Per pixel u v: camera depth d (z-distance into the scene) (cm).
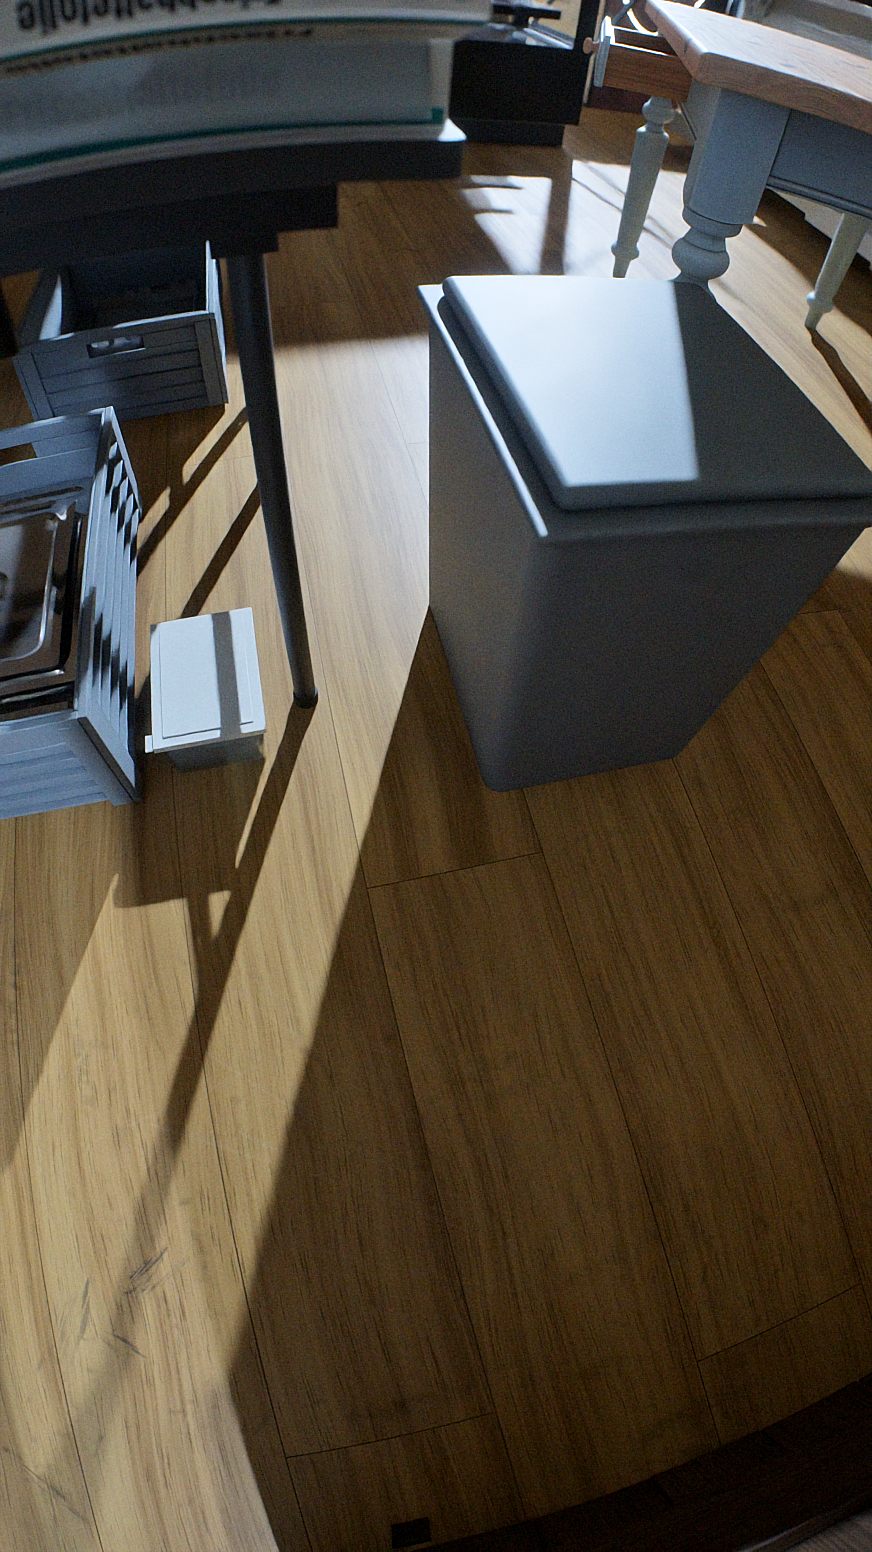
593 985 83.2
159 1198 66.9
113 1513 48.3
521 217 200.0
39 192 27.9
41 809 84.6
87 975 78.3
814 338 176.0
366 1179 70.3
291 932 83.6
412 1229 68.0
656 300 67.4
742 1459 51.7
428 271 171.6
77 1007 76.3
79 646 75.3
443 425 74.4
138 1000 77.6
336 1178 70.1
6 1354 55.5
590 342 60.7
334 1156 71.3
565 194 217.8
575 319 62.9
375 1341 61.6
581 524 50.5
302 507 119.4
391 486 123.6
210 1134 71.1
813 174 67.2
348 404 135.9
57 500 101.8
